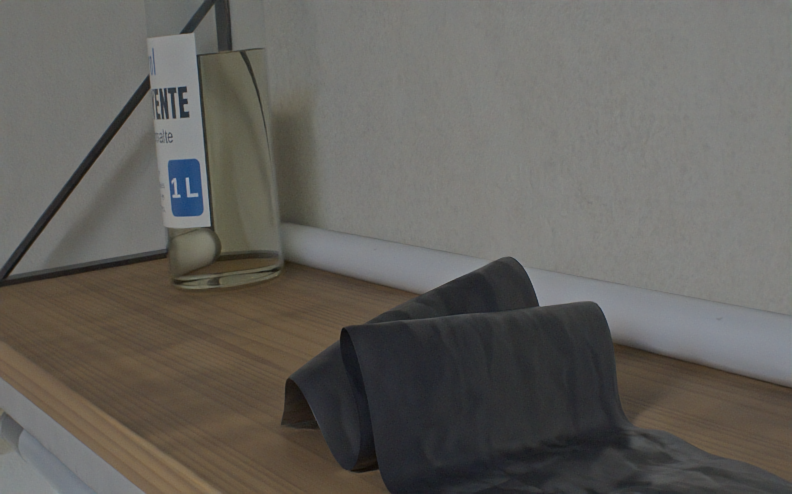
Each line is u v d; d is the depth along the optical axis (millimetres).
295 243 1025
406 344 535
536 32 765
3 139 1122
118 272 1100
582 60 730
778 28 600
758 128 618
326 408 546
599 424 553
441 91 865
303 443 583
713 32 637
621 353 679
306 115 1050
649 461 506
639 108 692
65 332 877
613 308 683
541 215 781
